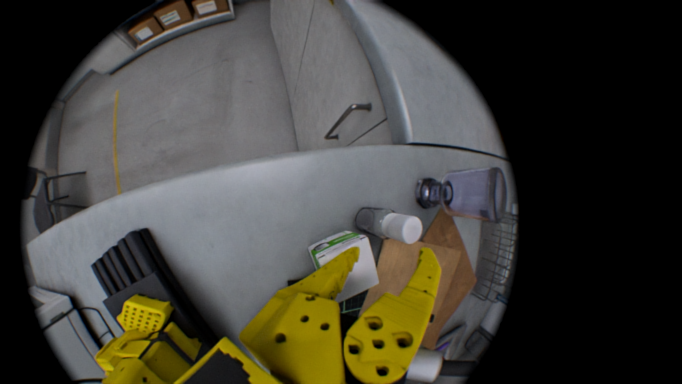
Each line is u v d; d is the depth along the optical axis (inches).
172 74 34.81
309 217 6.48
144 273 5.79
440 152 5.75
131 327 5.33
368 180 6.17
